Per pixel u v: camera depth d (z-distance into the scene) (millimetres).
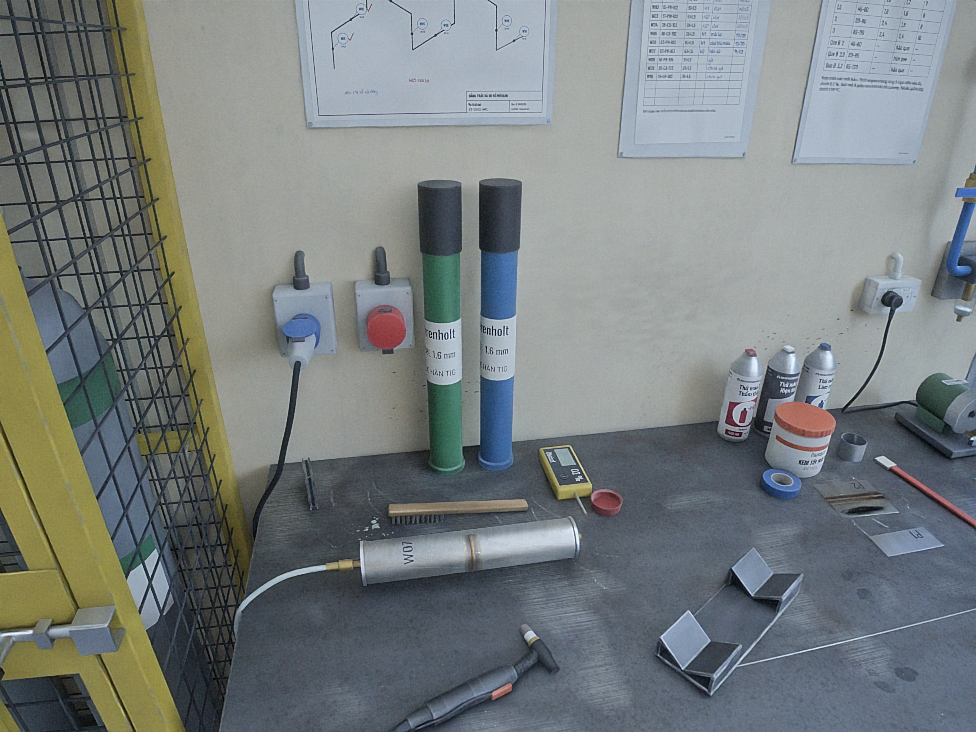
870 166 1208
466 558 925
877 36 1086
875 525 1083
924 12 1080
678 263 1226
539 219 1133
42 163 902
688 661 820
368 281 1108
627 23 1007
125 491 930
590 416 1354
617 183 1129
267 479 1192
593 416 1356
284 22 917
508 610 916
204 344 1081
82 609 640
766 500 1148
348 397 1224
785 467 1211
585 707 776
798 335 1362
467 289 1169
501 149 1064
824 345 1283
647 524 1089
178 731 785
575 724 755
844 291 1333
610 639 870
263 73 943
